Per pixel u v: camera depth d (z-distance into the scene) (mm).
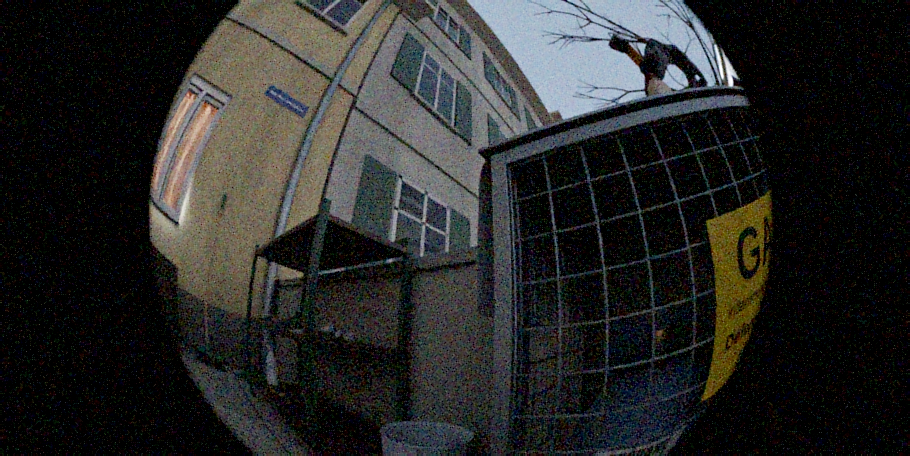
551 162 398
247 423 474
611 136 291
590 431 265
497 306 297
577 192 471
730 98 164
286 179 2079
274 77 1978
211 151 1397
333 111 2639
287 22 2027
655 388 234
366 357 1000
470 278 863
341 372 1059
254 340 1475
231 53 1403
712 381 111
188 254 1116
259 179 1837
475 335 780
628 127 273
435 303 904
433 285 936
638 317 436
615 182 432
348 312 1158
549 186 322
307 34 2329
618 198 482
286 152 2104
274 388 828
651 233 557
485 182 418
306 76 2345
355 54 3022
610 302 597
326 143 2517
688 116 225
